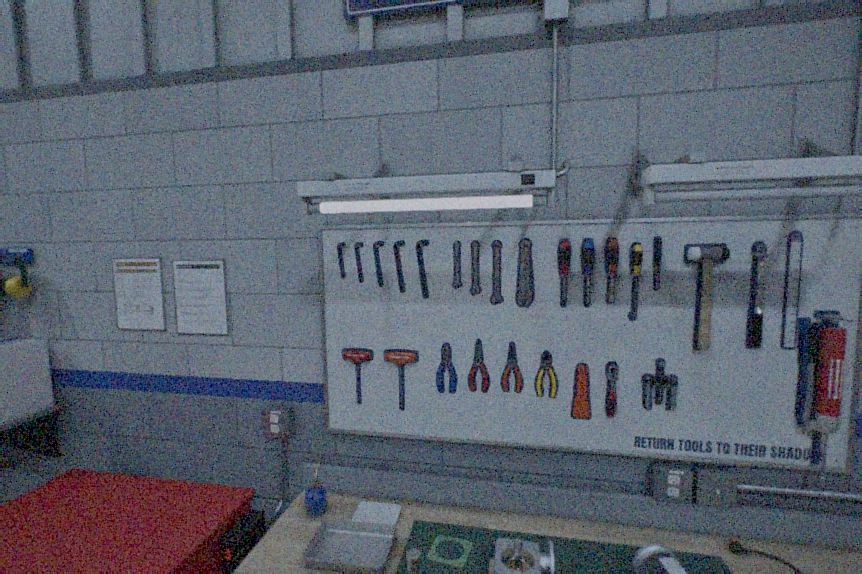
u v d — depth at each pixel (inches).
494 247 56.45
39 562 49.88
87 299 72.02
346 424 63.87
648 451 55.56
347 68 59.25
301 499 62.58
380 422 62.73
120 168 68.19
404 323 60.50
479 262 57.52
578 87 53.61
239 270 65.72
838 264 49.30
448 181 39.81
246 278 65.61
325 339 63.07
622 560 49.64
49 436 74.73
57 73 70.19
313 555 51.16
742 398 52.71
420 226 58.50
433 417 61.01
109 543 52.86
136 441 72.89
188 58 65.22
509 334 57.68
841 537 51.07
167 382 70.40
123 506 60.26
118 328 71.14
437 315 59.42
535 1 54.71
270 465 68.04
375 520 57.05
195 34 64.59
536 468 59.47
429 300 59.44
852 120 48.27
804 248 49.82
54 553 51.30
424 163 58.41
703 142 51.45
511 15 55.45
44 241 72.63
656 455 55.26
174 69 65.87
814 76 48.58
